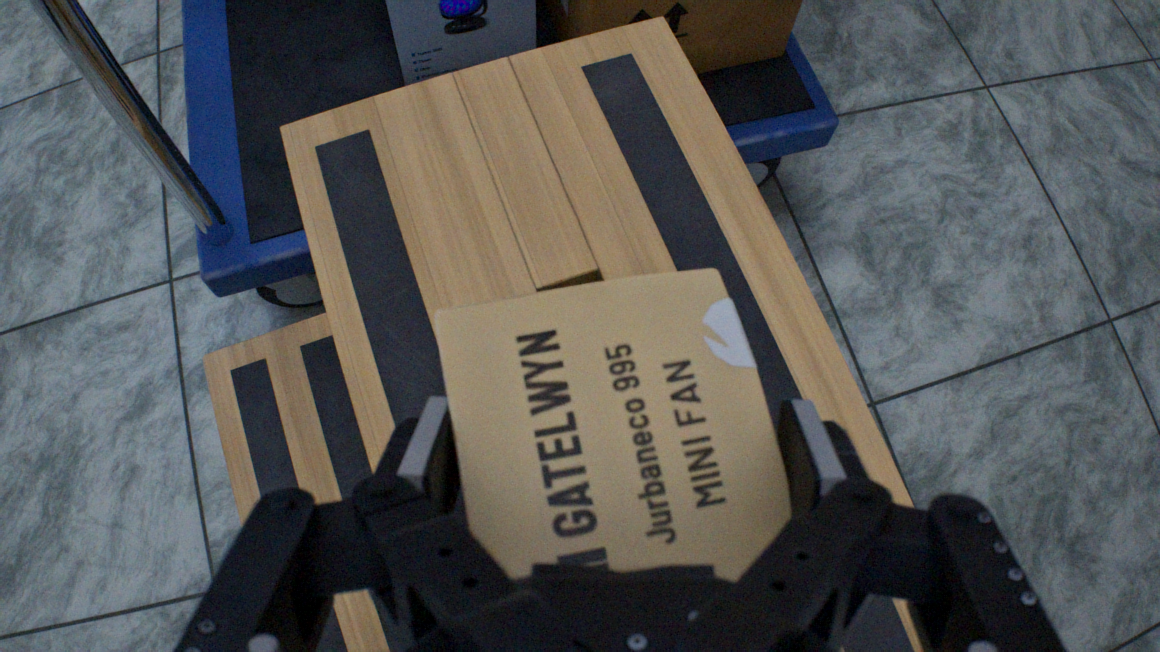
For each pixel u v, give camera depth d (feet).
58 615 2.319
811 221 2.930
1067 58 3.310
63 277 2.750
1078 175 3.073
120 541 2.423
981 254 2.913
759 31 2.349
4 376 2.602
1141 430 2.681
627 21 2.140
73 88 3.063
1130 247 2.962
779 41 2.424
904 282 2.857
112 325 2.690
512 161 1.297
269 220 2.238
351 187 1.269
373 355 1.172
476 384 0.621
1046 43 3.334
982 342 2.784
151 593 2.371
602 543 0.581
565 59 1.375
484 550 0.433
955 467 2.616
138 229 2.829
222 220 2.148
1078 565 2.499
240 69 2.430
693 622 0.369
